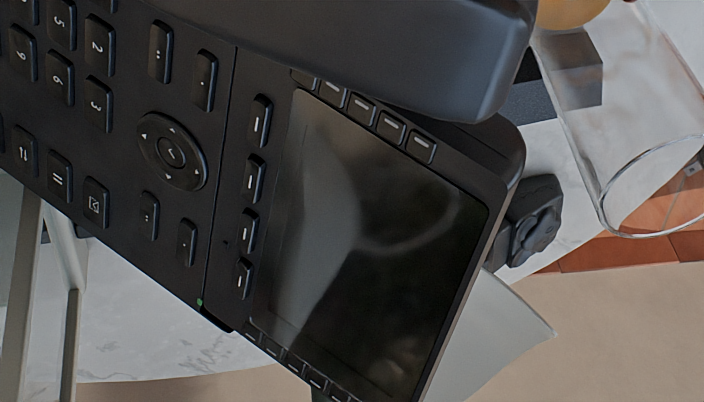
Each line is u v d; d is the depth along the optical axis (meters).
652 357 1.827
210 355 0.592
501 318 0.526
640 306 1.918
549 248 0.623
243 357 0.605
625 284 1.953
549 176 0.562
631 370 1.789
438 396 0.540
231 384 1.547
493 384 1.683
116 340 0.553
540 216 0.548
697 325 1.921
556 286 1.898
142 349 0.566
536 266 0.634
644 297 1.940
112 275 0.512
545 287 1.888
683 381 1.803
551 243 0.619
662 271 2.011
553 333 0.470
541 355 1.759
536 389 1.700
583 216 0.608
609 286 1.937
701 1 0.500
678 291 1.979
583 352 1.791
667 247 2.061
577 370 1.756
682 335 1.890
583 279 1.932
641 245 2.044
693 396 1.782
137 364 0.575
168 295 0.538
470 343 0.539
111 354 0.561
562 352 1.778
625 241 2.040
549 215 0.549
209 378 1.545
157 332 0.559
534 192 0.552
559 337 1.803
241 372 1.568
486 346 0.536
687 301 1.964
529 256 0.571
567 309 1.860
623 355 1.811
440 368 0.542
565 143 0.550
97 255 0.497
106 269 0.507
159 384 1.514
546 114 0.486
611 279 1.953
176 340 0.570
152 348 0.569
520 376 1.711
